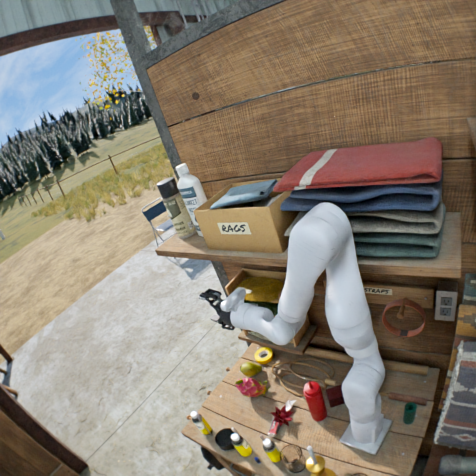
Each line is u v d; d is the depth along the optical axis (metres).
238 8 0.672
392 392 0.890
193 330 2.982
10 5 1.316
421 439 0.716
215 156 1.000
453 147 0.581
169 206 1.011
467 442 0.488
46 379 2.881
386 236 0.582
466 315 0.527
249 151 0.917
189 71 0.869
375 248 0.609
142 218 7.188
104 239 6.788
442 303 0.741
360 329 0.592
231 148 0.947
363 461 0.737
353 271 0.583
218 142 0.962
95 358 3.015
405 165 0.504
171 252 1.001
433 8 0.438
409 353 0.960
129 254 5.394
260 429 0.970
